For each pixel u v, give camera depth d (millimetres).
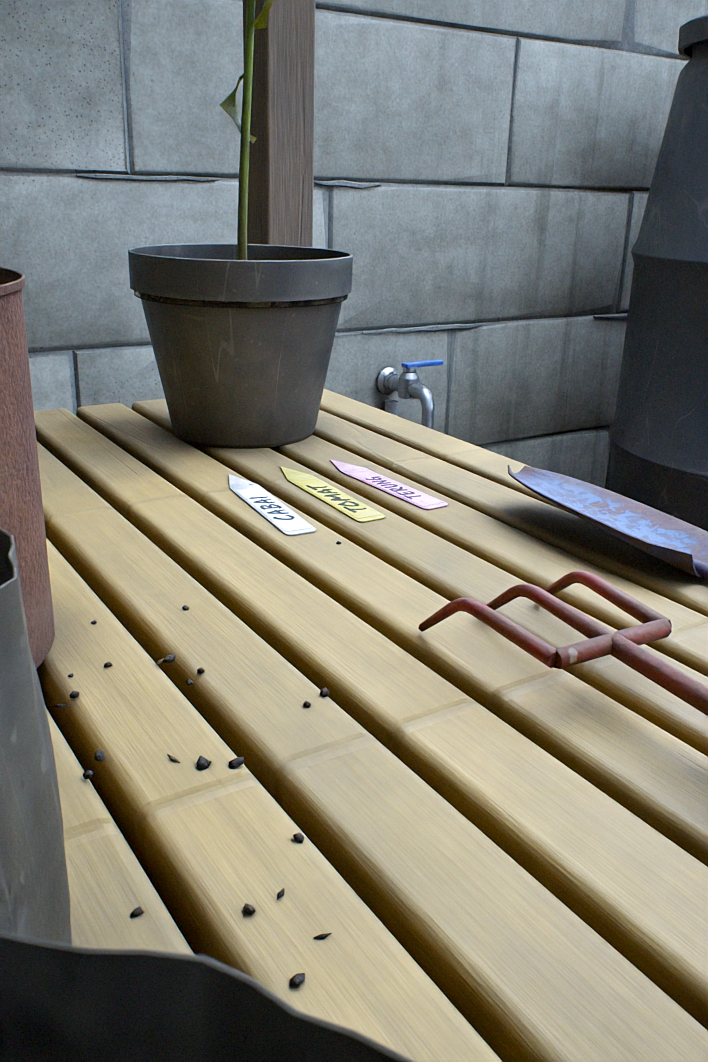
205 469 659
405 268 1426
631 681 393
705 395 1358
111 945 251
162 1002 83
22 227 1116
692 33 1323
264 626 439
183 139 1187
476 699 390
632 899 272
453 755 338
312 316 682
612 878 281
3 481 347
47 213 1126
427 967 261
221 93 1194
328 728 353
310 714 362
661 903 271
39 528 382
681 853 292
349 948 252
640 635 374
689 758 341
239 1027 82
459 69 1368
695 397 1370
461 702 373
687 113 1341
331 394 901
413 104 1345
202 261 637
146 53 1131
